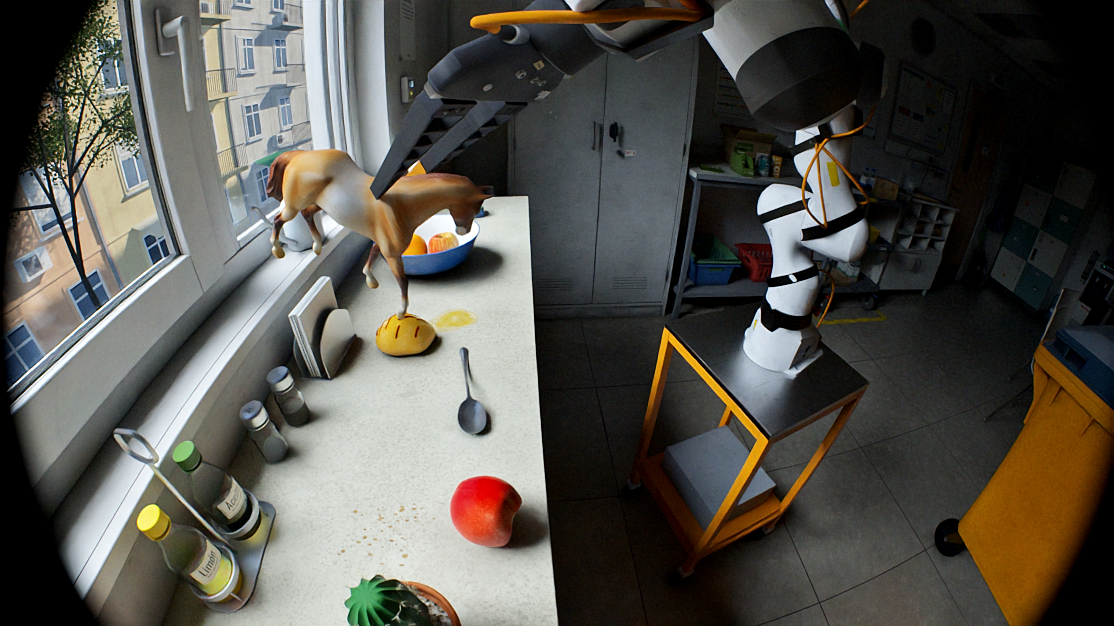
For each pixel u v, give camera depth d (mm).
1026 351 2114
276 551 326
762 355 846
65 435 193
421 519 398
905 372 1968
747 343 897
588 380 1938
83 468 216
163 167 352
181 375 374
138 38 252
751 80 228
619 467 1507
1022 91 2067
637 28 170
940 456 1396
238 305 525
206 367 395
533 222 2038
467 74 184
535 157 1860
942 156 2469
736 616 964
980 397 1712
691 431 1666
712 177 1905
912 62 2032
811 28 184
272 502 378
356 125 1081
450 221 986
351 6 880
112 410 275
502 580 346
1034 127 2272
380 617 184
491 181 2380
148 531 190
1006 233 3007
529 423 537
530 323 739
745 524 1052
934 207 2450
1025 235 2704
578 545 1217
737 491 786
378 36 962
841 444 1549
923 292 2884
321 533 360
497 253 989
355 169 294
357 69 1006
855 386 785
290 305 623
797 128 239
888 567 1000
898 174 2553
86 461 222
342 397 549
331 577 318
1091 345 478
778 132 2347
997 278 3173
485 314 759
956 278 3244
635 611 1010
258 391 506
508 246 1026
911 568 969
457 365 631
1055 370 573
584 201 2006
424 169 309
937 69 2044
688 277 2473
